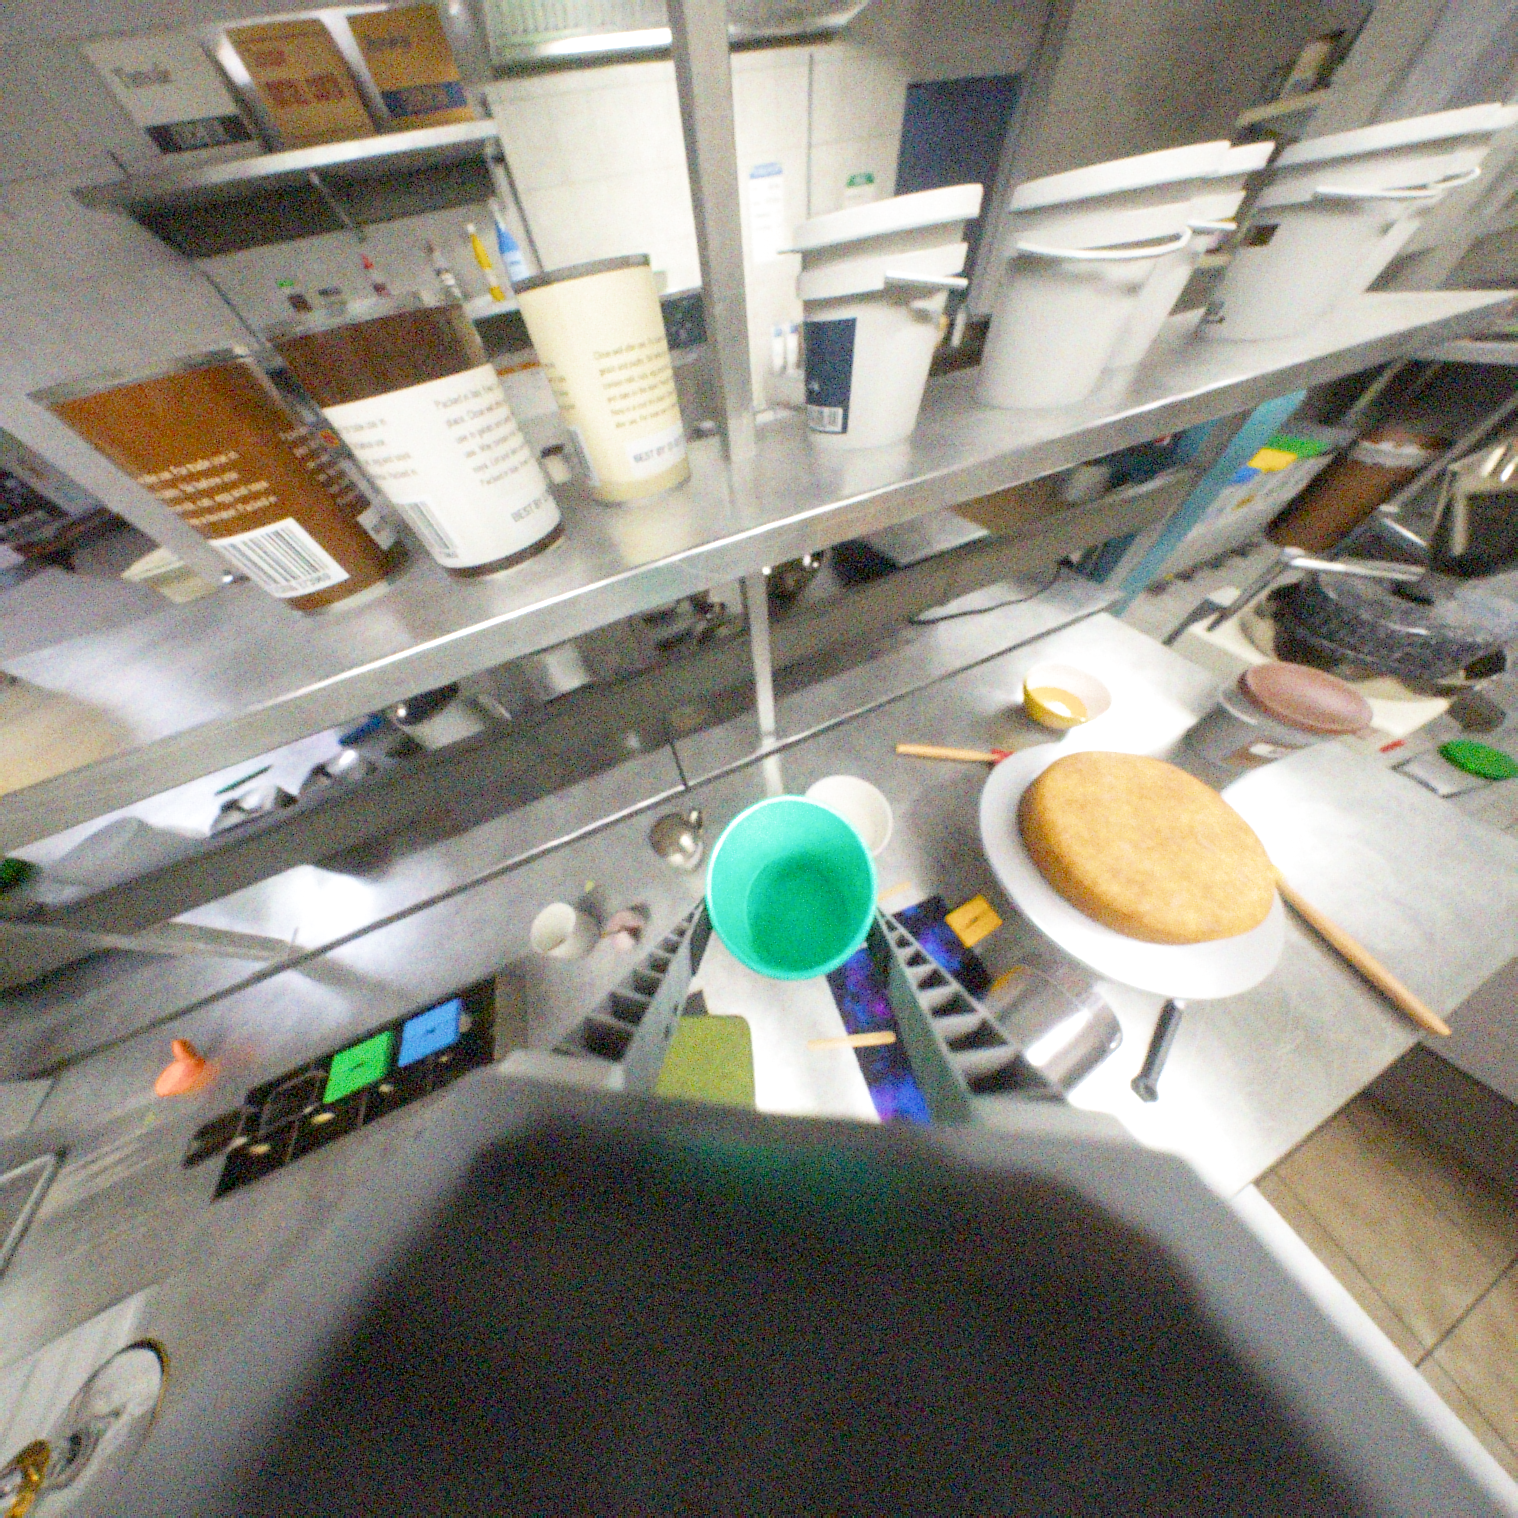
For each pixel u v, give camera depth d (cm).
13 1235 39.6
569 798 67.2
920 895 49.8
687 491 29.5
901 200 19.8
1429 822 46.4
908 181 318.4
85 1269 38.0
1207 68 208.1
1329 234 31.4
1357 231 30.9
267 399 19.9
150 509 175.2
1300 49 189.0
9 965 39.3
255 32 104.7
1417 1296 73.6
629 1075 7.7
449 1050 40.4
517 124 144.0
